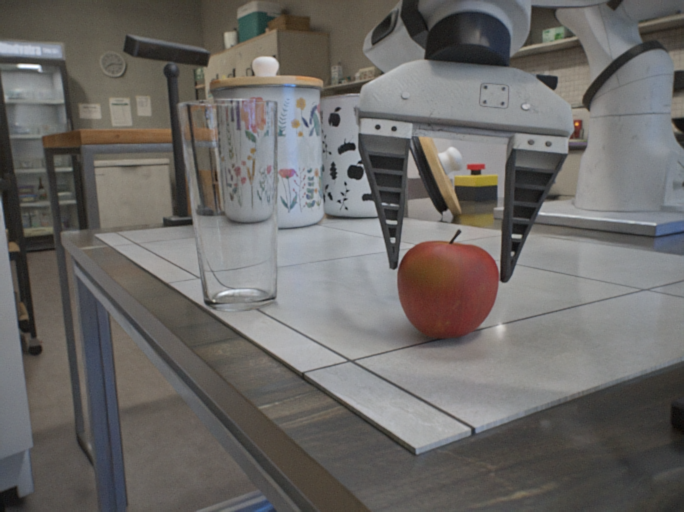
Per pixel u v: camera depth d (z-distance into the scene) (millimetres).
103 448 1047
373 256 681
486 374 326
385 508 215
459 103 415
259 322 437
